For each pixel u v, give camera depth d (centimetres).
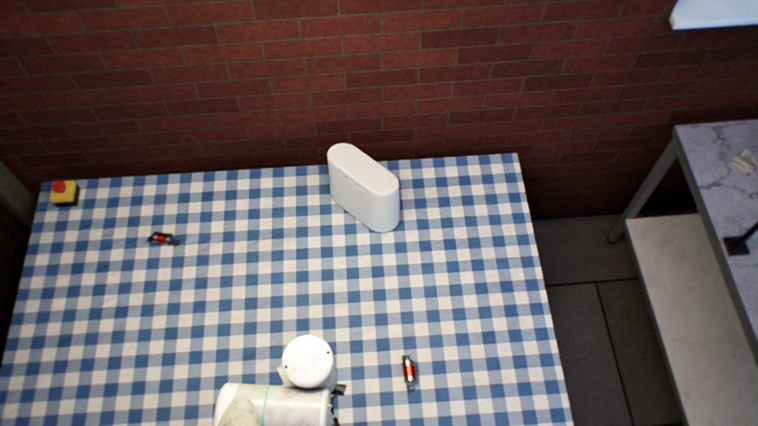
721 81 210.6
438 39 183.7
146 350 186.8
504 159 218.0
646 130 231.9
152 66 184.1
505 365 183.6
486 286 195.5
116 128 207.2
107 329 190.0
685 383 228.1
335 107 206.7
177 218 208.1
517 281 196.2
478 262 199.4
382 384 181.3
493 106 212.7
